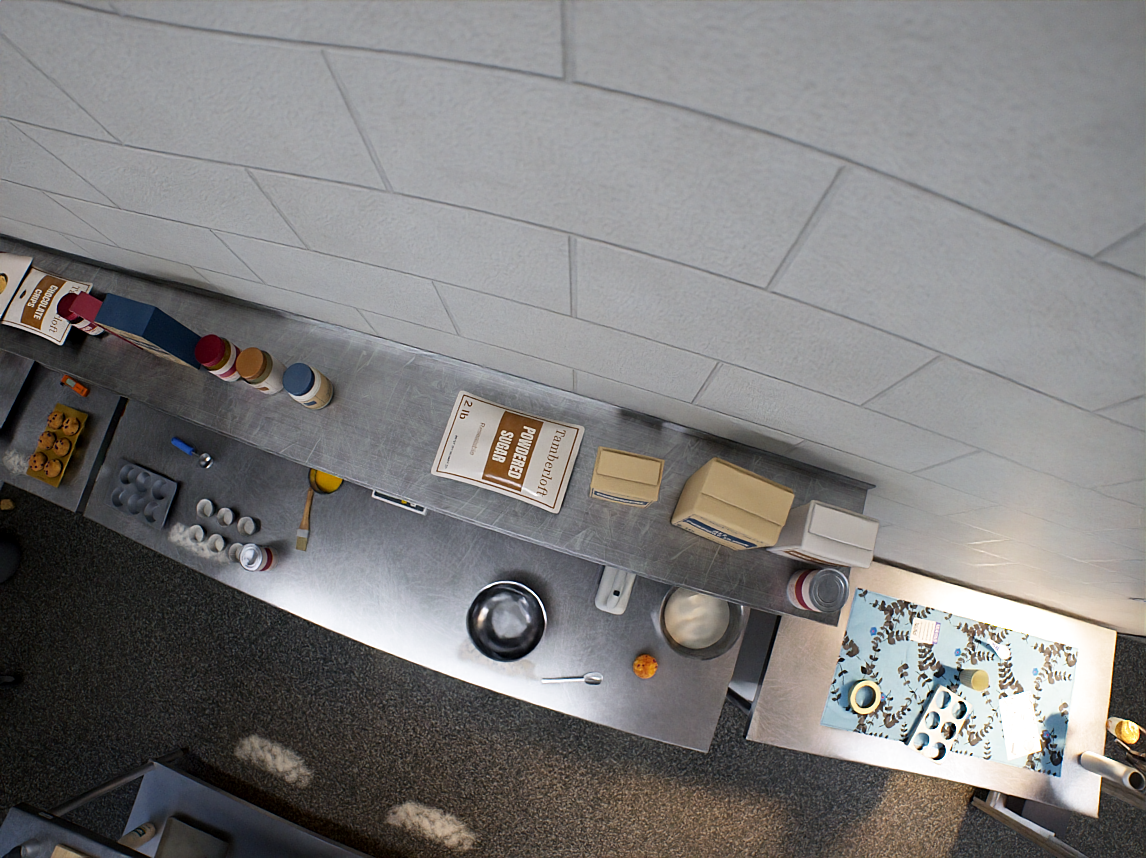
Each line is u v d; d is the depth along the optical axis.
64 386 1.935
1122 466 0.616
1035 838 2.007
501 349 0.981
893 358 0.590
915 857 2.357
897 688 1.720
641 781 2.466
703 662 1.740
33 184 0.813
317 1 0.340
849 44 0.272
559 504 1.057
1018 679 1.716
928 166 0.332
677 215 0.486
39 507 2.720
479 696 2.552
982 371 0.543
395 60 0.384
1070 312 0.403
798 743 1.688
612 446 1.111
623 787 2.460
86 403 1.919
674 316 0.674
